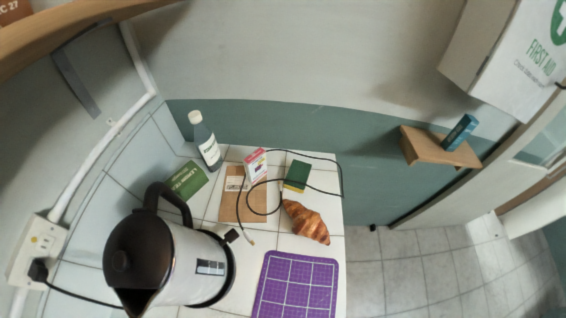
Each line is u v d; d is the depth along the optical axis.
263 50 0.314
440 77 0.278
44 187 0.130
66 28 0.055
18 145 0.086
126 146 0.311
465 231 1.007
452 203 0.686
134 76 0.308
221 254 0.288
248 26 0.275
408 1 0.185
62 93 0.148
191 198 0.426
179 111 0.466
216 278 0.241
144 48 0.302
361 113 0.409
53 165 0.147
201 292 0.203
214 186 0.453
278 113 0.445
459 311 0.598
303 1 0.229
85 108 0.198
